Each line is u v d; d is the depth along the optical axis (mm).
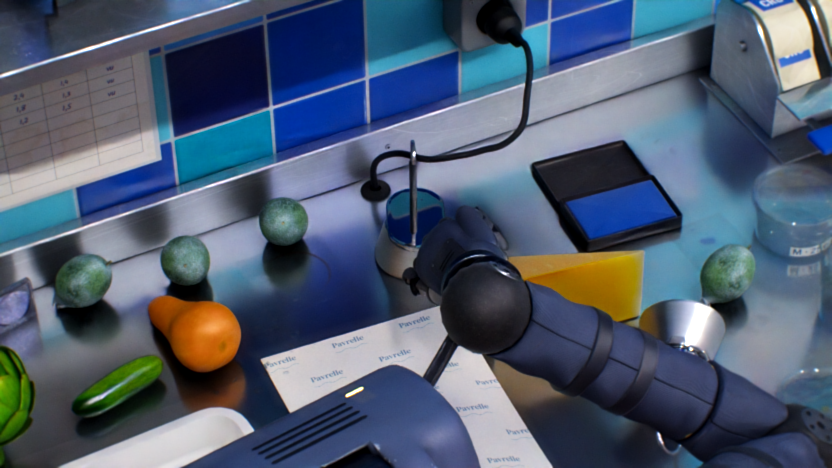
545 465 1816
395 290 1997
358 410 1167
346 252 2040
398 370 1205
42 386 1904
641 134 2174
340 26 2006
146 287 2006
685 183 2111
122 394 1869
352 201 2099
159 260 2035
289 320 1967
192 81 1962
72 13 1574
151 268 2027
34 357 1933
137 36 1553
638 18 2194
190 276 1968
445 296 1584
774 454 1586
